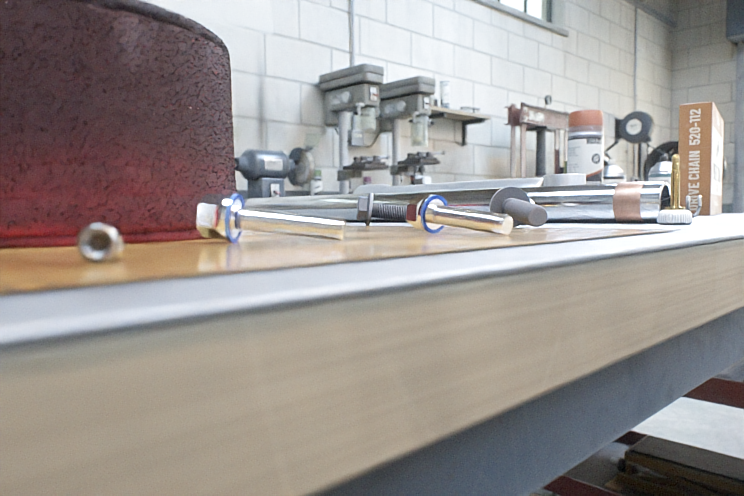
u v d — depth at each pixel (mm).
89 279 113
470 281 138
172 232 263
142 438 84
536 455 210
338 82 3127
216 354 92
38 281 111
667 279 224
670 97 6977
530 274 156
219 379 92
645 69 6438
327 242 237
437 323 129
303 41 3219
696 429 2319
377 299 116
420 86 3284
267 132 3074
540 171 4374
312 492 107
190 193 271
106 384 80
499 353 147
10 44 222
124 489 83
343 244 221
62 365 76
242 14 2942
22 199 225
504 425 195
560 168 4662
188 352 89
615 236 281
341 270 138
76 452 78
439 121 4040
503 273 148
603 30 5706
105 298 97
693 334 323
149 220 253
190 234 271
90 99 236
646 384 279
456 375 135
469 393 138
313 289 105
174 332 87
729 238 275
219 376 92
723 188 6658
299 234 237
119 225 243
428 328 127
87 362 78
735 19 6113
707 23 6684
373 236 286
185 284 115
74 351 77
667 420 2421
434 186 778
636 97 6297
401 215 515
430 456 169
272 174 2632
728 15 6156
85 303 92
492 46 4440
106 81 240
